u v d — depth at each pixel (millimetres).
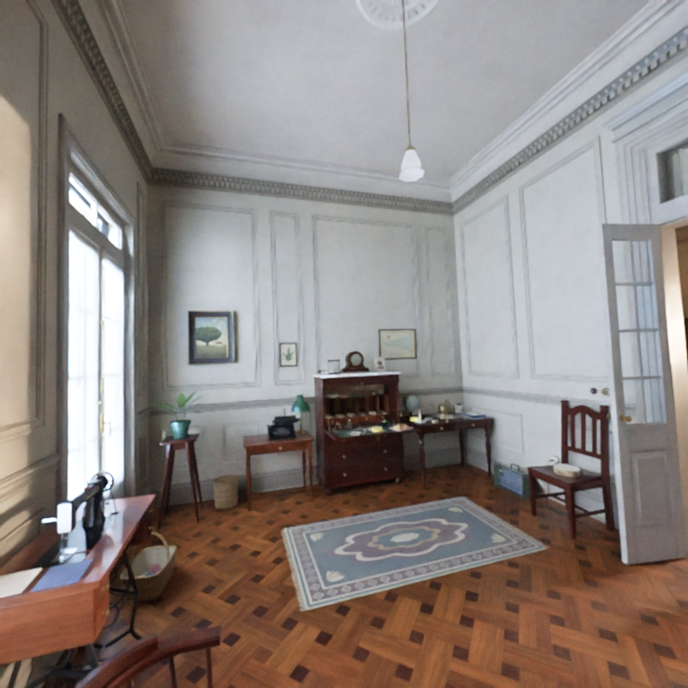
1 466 1424
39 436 1695
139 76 2764
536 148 3555
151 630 1939
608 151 2900
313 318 4279
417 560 2502
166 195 3862
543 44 2666
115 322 2864
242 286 4048
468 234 4683
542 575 2294
